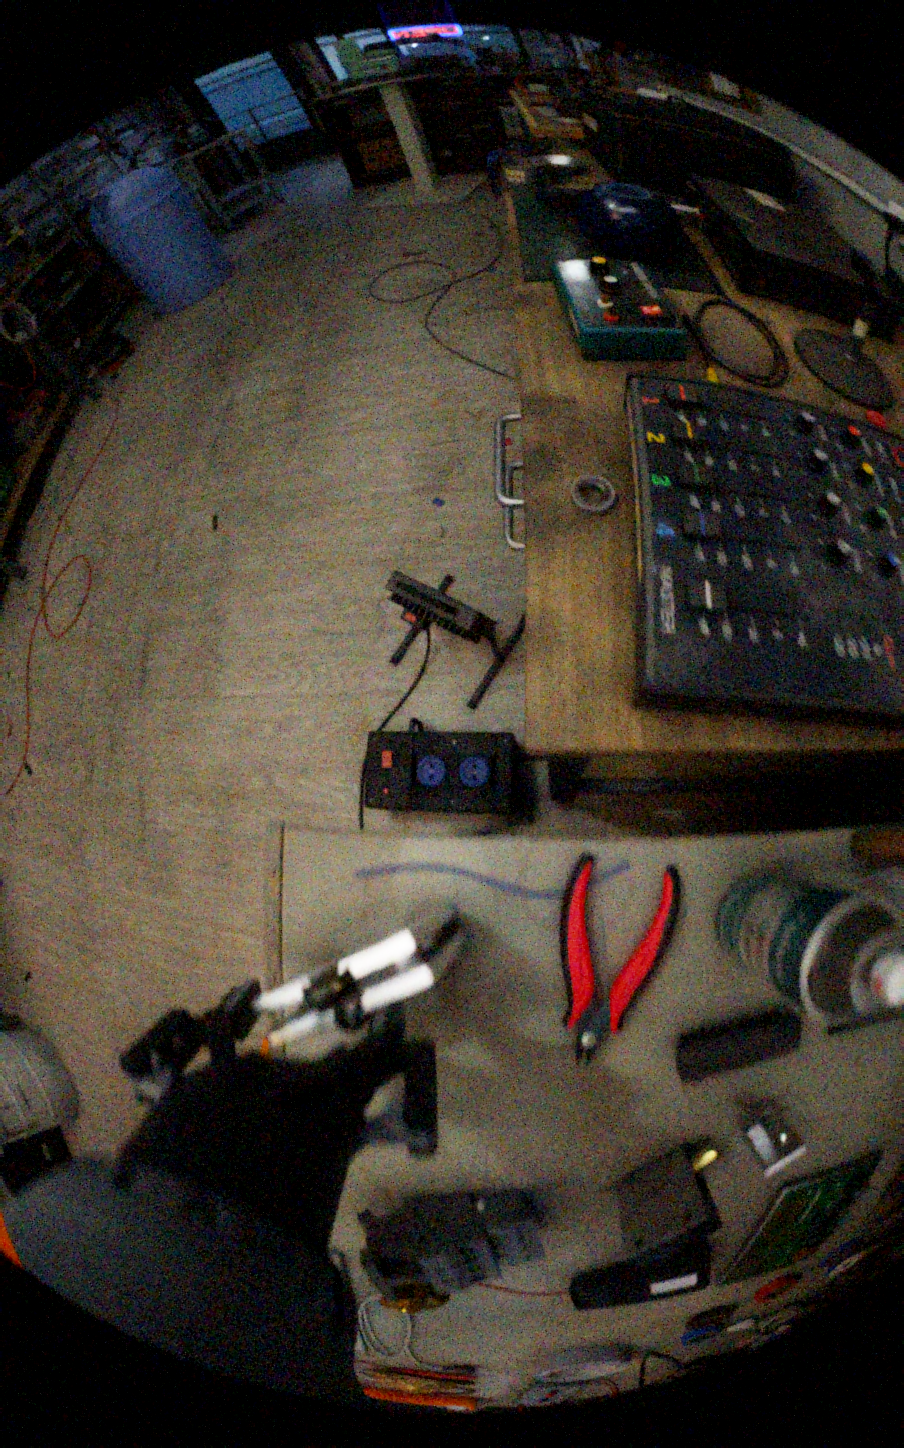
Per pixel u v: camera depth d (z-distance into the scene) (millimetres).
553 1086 297
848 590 276
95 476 1597
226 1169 100
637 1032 296
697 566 296
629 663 341
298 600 1302
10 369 1539
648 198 315
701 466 294
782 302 380
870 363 336
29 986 1262
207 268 1647
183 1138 106
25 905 1312
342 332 1501
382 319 1484
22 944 1292
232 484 1426
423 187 1700
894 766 622
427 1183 291
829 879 290
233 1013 226
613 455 371
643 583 306
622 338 358
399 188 1774
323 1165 126
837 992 151
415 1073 188
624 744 333
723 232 349
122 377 1741
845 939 158
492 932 325
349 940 338
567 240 436
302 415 1436
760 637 282
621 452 370
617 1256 245
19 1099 881
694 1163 240
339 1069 182
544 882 325
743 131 217
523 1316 232
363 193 1842
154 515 1469
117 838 1279
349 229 1717
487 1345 217
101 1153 1102
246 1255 64
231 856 1211
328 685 1245
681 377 320
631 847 320
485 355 1371
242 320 1643
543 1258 256
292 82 1108
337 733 1220
